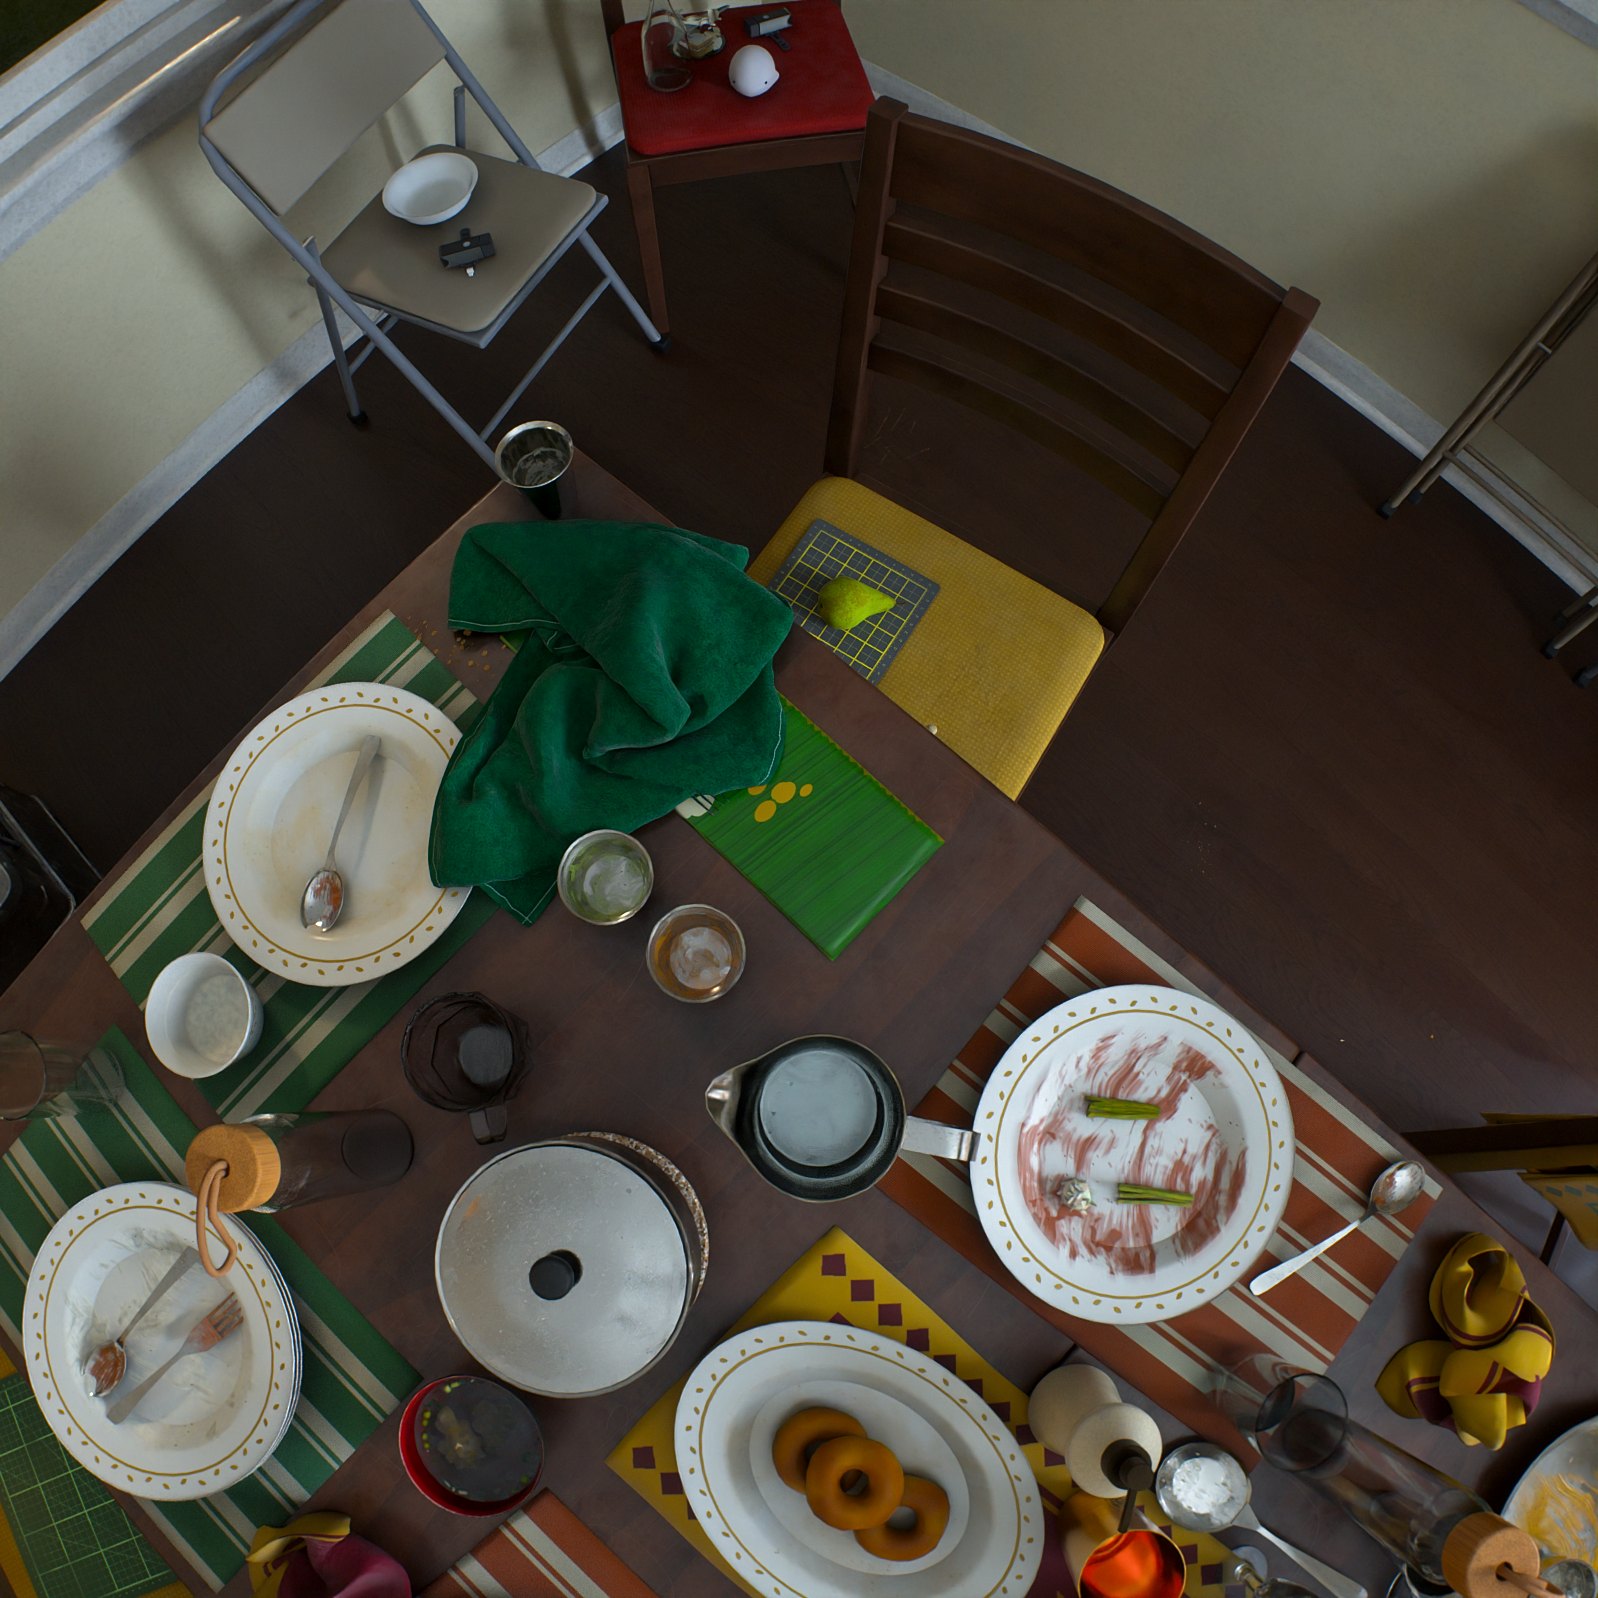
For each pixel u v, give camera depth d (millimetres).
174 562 1808
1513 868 1575
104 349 1516
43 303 1363
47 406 1494
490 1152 772
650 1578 668
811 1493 646
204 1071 752
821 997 806
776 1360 699
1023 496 1802
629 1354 616
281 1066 792
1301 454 1828
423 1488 640
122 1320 708
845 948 817
